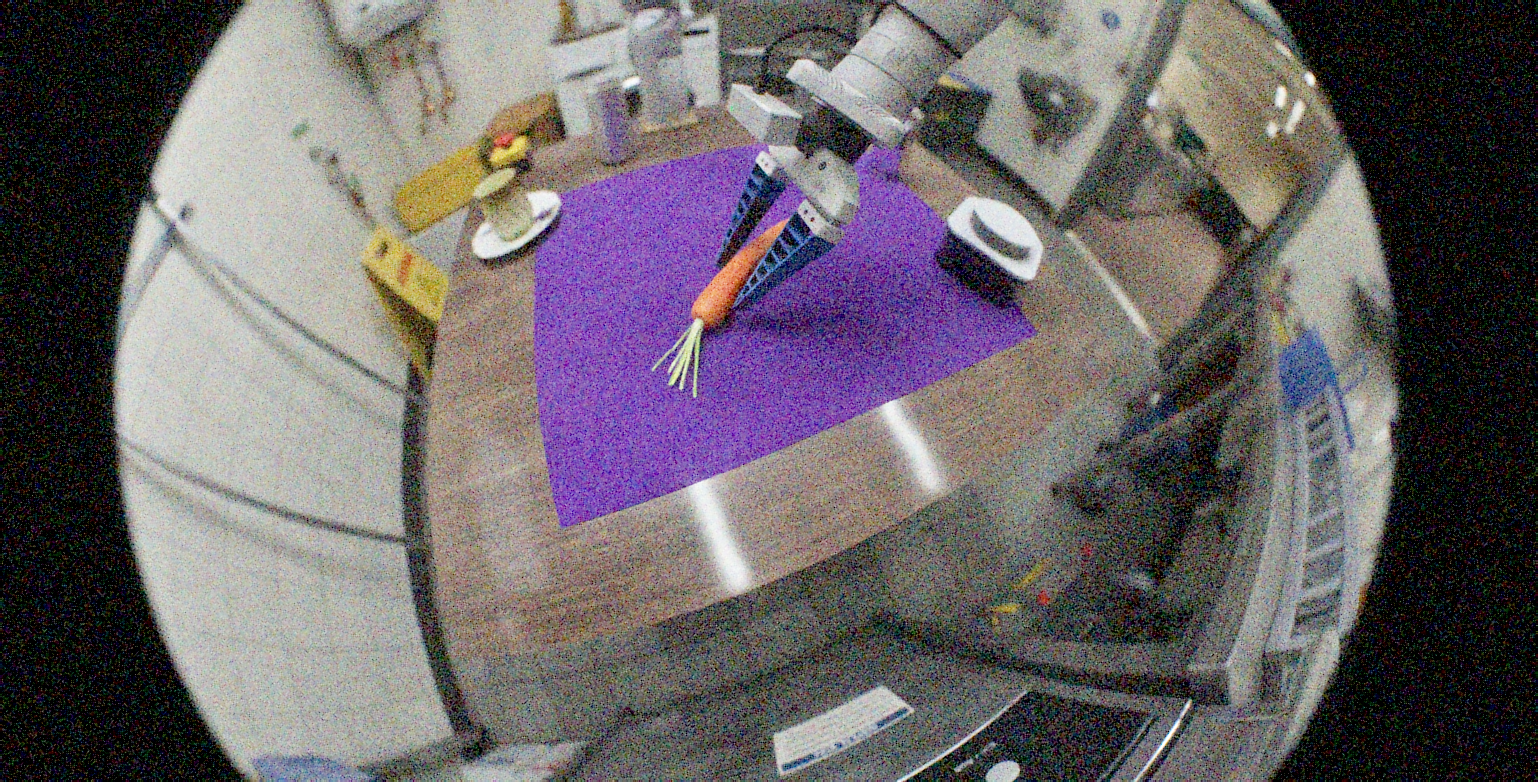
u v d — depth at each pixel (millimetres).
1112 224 1936
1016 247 343
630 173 512
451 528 261
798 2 950
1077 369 361
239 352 232
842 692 433
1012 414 330
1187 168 1533
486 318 375
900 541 924
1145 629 567
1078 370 360
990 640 369
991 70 1526
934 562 894
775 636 810
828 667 569
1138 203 1821
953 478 300
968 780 139
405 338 926
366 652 392
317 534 406
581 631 234
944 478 300
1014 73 1390
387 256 731
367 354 790
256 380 291
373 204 824
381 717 307
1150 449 579
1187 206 2702
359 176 701
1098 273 1557
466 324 371
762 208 340
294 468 388
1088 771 74
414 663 533
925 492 295
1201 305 1618
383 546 643
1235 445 297
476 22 711
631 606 248
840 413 327
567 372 340
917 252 433
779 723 401
